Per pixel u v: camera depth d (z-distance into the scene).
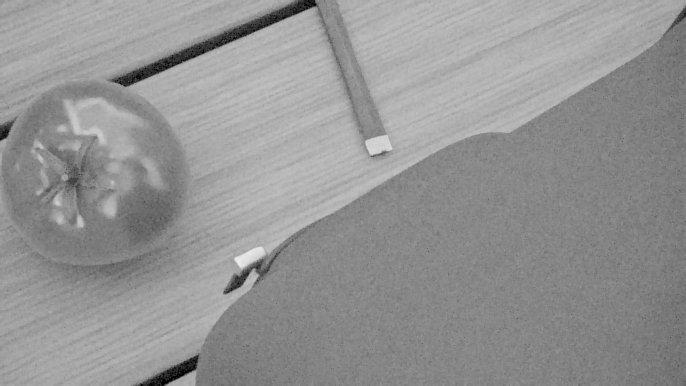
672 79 0.211
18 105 0.600
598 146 0.197
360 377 0.166
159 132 0.537
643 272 0.161
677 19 0.313
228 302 0.575
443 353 0.161
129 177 0.525
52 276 0.571
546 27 0.644
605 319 0.156
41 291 0.568
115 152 0.524
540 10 0.648
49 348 0.559
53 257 0.542
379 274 0.188
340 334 0.177
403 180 0.381
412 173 0.382
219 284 0.578
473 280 0.174
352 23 0.634
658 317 0.153
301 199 0.597
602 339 0.153
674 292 0.156
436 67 0.630
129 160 0.525
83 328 0.564
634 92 0.214
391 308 0.176
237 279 0.393
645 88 0.213
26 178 0.527
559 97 0.631
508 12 0.645
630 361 0.149
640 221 0.171
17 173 0.529
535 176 0.197
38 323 0.563
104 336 0.564
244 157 0.602
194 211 0.589
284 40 0.627
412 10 0.640
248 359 0.195
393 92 0.622
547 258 0.172
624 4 0.654
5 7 0.618
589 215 0.177
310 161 0.605
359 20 0.635
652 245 0.165
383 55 0.629
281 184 0.599
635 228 0.170
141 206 0.528
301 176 0.601
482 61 0.634
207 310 0.573
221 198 0.593
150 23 0.623
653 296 0.157
